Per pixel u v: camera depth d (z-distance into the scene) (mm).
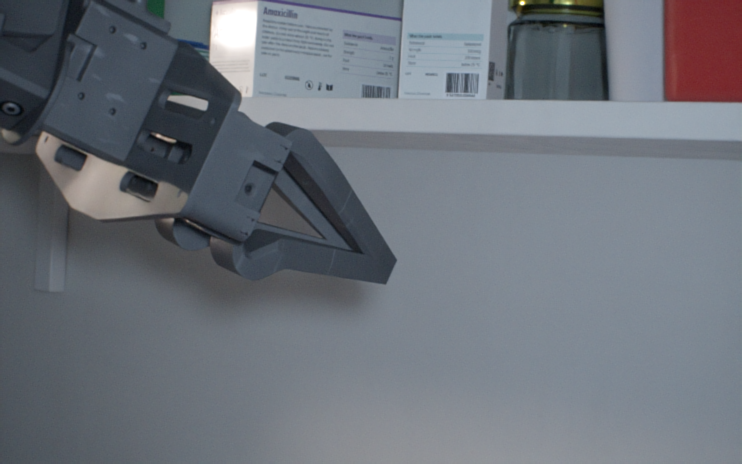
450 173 1433
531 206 1385
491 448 1403
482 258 1412
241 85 1287
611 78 1199
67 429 1697
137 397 1642
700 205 1297
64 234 1698
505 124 1089
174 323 1615
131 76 586
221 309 1581
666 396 1310
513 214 1395
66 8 589
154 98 591
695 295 1298
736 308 1278
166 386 1619
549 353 1372
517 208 1393
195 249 642
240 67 1289
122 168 589
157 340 1628
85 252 1688
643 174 1326
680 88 1044
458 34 1166
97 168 607
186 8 1615
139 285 1643
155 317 1630
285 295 1536
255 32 1276
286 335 1534
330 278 1506
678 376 1305
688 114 1014
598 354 1346
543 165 1379
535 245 1382
